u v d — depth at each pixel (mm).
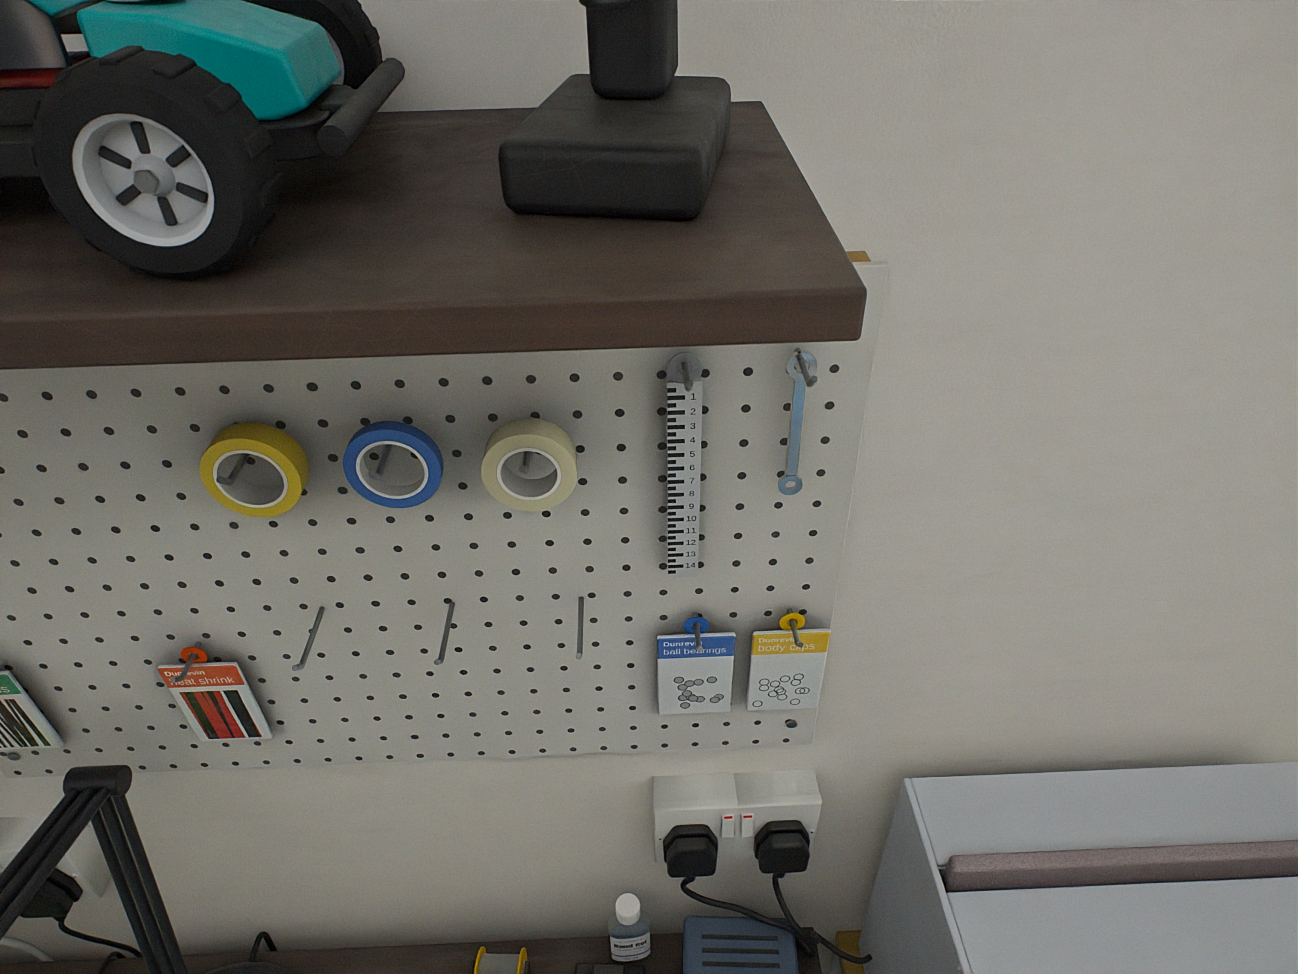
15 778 742
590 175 293
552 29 408
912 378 532
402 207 317
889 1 406
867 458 568
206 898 873
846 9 407
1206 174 461
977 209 468
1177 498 598
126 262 260
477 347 263
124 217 256
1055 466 577
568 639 630
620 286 260
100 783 623
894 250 481
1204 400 549
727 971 780
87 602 590
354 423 511
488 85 422
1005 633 676
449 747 702
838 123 439
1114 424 558
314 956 880
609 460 534
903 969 756
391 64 349
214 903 879
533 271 270
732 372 499
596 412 512
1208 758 788
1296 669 715
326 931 922
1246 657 704
